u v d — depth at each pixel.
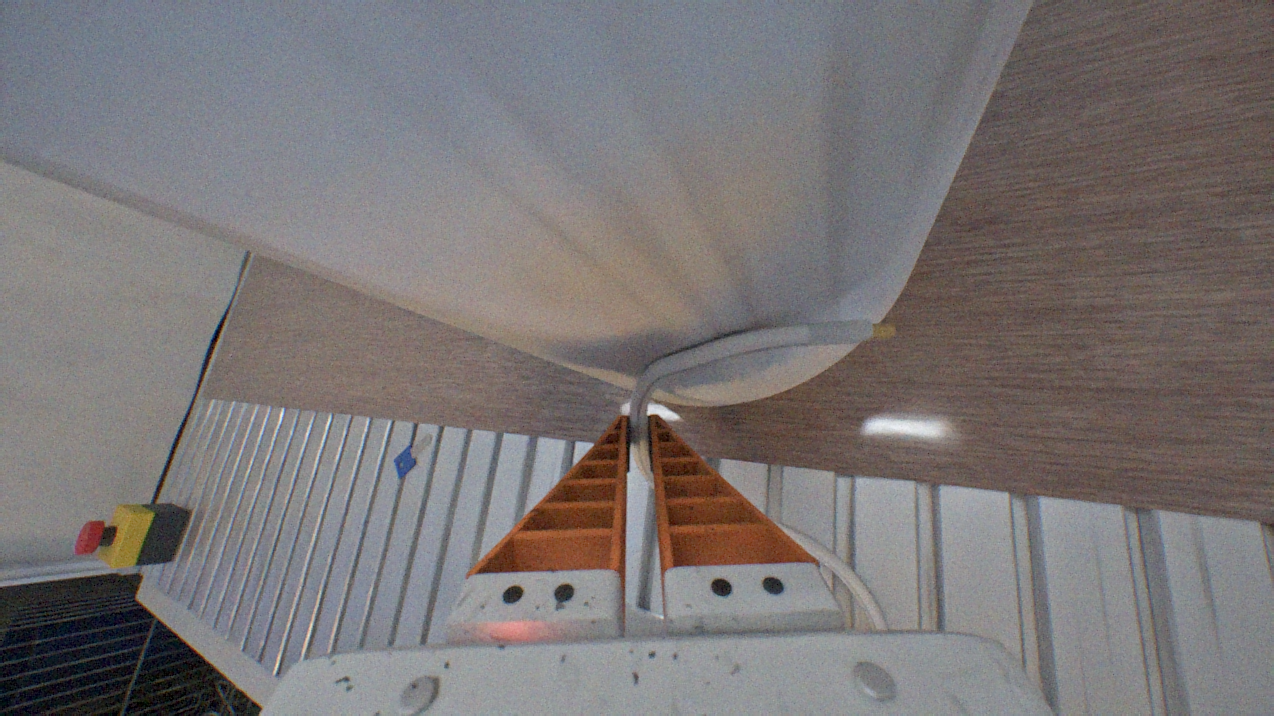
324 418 0.476
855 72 0.064
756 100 0.060
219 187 0.058
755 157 0.070
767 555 0.107
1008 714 0.060
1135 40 0.217
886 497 0.216
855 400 0.232
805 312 0.144
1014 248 0.217
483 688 0.066
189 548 0.538
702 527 0.105
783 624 0.082
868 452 0.222
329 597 0.390
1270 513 0.157
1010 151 0.230
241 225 0.070
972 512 0.199
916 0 0.059
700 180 0.070
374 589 0.371
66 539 0.560
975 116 0.114
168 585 0.539
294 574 0.424
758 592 0.085
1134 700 0.162
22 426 0.532
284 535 0.450
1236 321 0.175
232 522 0.510
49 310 0.553
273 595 0.430
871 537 0.214
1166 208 0.194
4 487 0.521
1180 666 0.160
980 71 0.091
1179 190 0.194
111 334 0.600
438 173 0.057
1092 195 0.208
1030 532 0.194
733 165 0.069
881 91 0.071
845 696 0.062
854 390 0.233
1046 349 0.200
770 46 0.054
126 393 0.603
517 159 0.057
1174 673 0.161
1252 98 0.191
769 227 0.089
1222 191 0.187
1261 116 0.188
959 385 0.212
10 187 0.522
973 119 0.114
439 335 0.416
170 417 0.647
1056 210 0.213
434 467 0.382
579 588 0.088
